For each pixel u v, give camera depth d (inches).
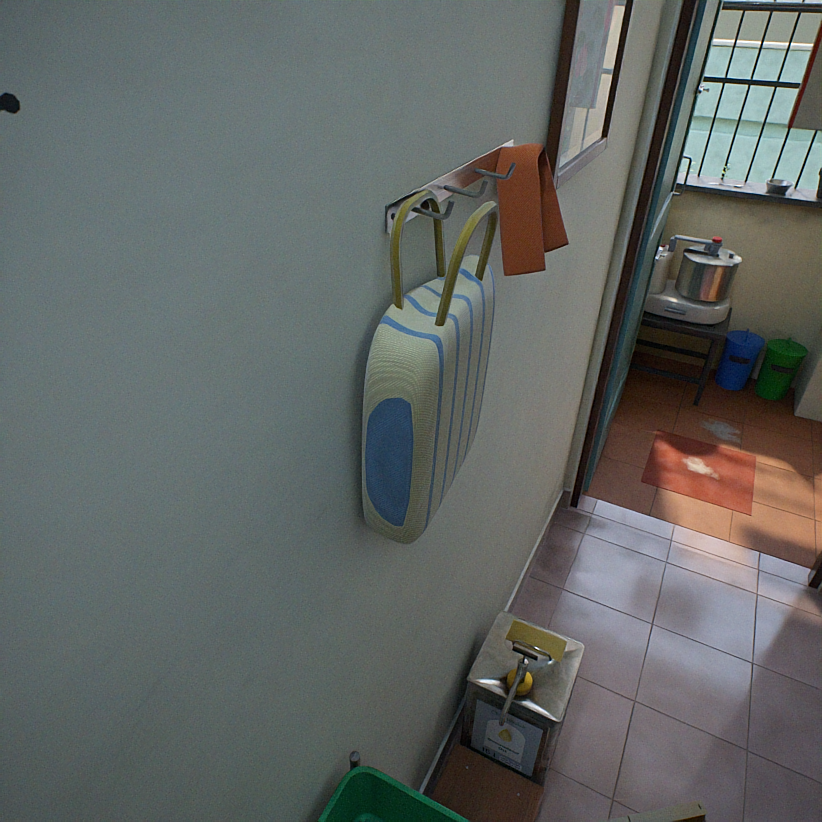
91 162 12.60
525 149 32.09
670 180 96.67
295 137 17.96
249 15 15.22
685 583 89.42
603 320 82.97
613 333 84.04
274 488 22.17
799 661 79.61
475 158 30.15
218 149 15.49
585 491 105.07
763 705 74.59
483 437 46.49
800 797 66.30
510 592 80.26
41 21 11.06
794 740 71.26
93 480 14.85
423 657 48.52
